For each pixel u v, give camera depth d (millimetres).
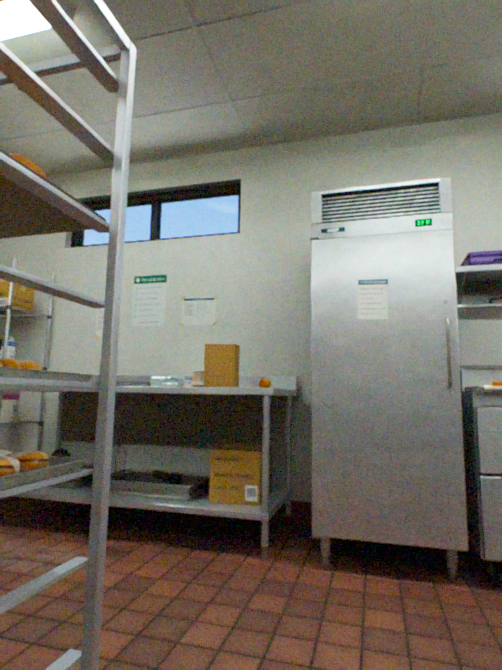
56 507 3282
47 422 3609
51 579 841
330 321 2299
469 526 2267
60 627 1604
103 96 2897
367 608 1795
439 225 2231
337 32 2358
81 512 3157
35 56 2563
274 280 3252
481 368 2797
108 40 2438
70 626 1612
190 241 3486
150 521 2964
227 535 2696
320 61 2563
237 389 2411
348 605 1818
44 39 2438
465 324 2701
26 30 2250
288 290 3212
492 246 2880
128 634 1569
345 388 2231
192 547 2474
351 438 2190
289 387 3061
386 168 3142
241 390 2404
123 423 3422
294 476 3016
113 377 1004
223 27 2338
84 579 2021
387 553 2432
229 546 2499
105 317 1014
